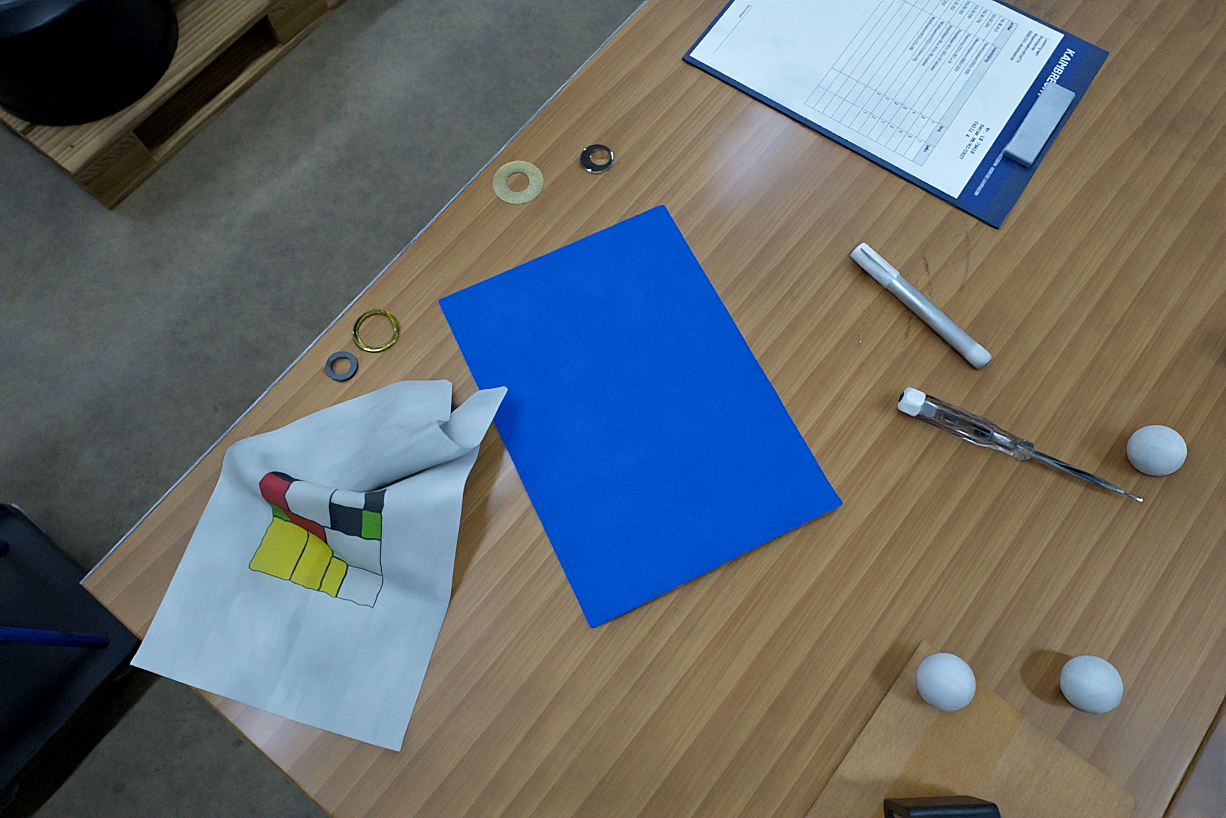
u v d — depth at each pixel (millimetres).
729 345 704
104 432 1687
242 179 1880
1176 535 649
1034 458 658
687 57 800
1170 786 591
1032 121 762
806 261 730
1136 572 640
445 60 1982
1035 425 679
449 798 594
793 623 630
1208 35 805
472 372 699
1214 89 785
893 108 778
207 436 1682
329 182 1875
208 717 1507
